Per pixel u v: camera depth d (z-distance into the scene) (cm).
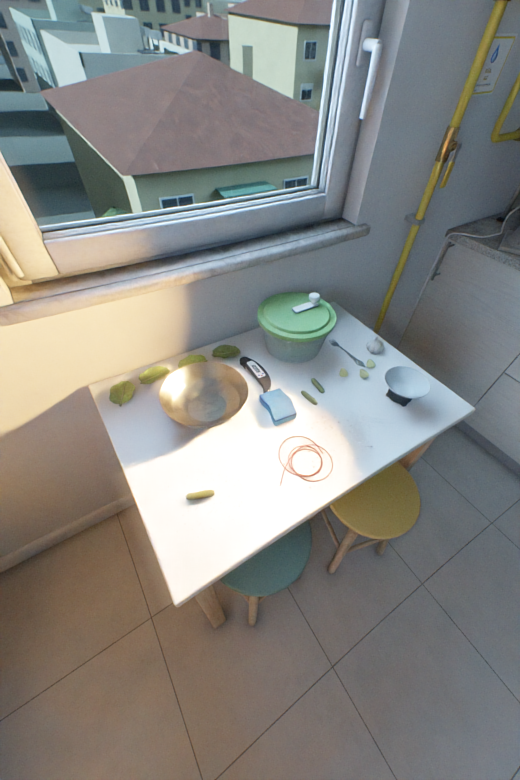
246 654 115.2
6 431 90.7
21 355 79.2
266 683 110.9
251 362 99.7
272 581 88.9
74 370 88.8
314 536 140.9
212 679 110.9
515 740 106.7
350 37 77.8
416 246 134.4
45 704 106.2
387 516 102.0
